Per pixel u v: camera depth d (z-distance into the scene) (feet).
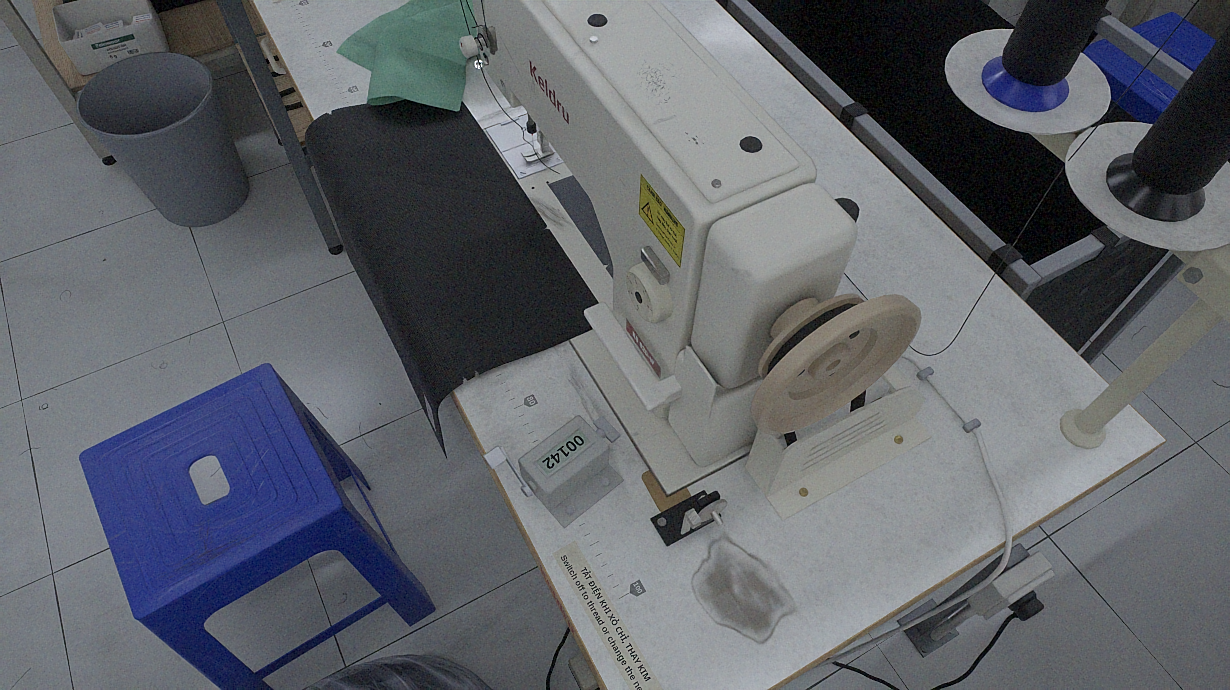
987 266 2.782
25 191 6.303
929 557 2.215
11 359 5.458
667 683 2.029
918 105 4.865
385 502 4.928
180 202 5.853
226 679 3.766
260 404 3.616
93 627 4.504
